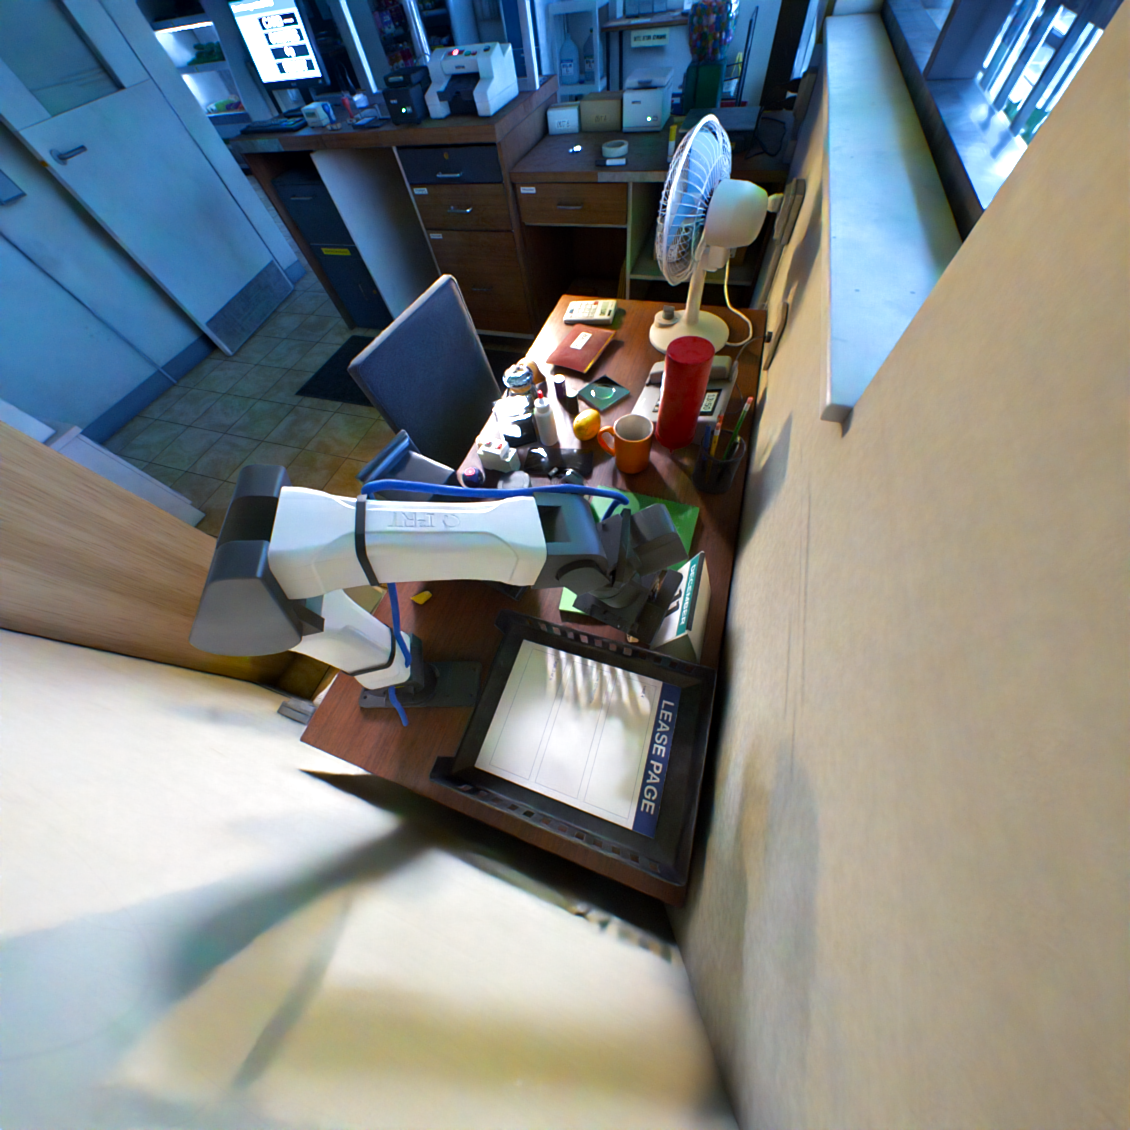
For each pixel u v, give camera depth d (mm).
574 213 1655
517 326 2180
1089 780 101
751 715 393
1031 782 116
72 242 1989
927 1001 131
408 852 445
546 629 624
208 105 4483
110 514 889
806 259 668
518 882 473
